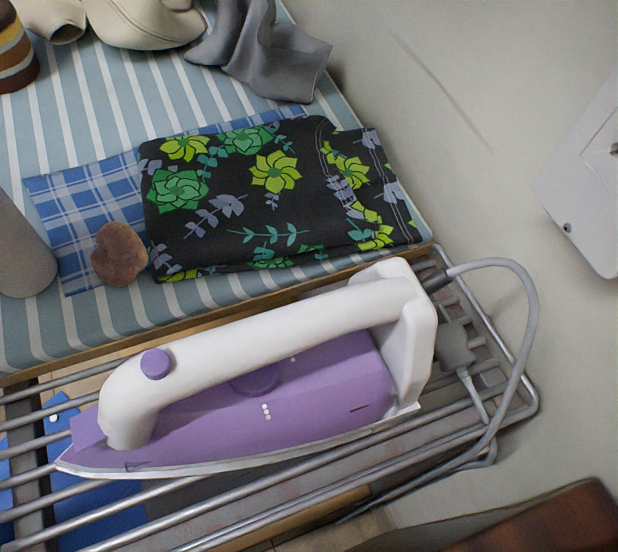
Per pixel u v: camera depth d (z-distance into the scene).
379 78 0.515
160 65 0.586
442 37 0.399
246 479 0.852
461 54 0.383
